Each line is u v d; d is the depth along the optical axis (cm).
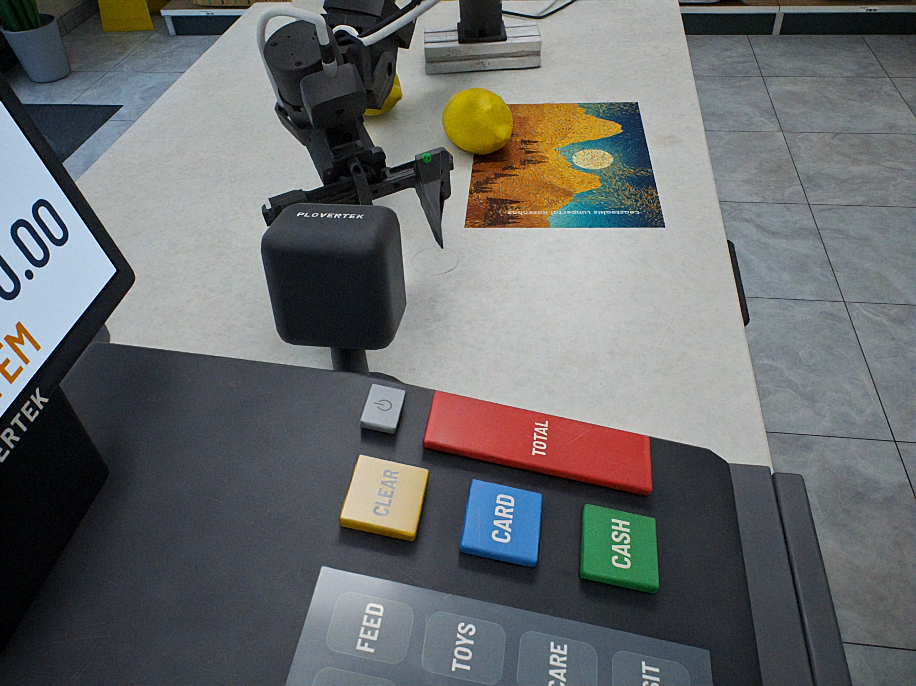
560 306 69.3
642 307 68.6
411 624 30.0
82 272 29.9
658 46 113.2
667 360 63.3
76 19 409.3
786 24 344.7
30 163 28.0
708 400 59.7
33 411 27.2
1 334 26.1
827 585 36.5
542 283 72.0
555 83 105.4
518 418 37.4
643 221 78.8
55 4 393.9
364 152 64.0
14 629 28.8
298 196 61.5
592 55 112.1
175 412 37.1
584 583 32.6
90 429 36.2
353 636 29.3
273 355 66.5
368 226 48.2
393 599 30.7
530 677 29.2
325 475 34.5
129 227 83.5
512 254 75.8
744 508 39.5
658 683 29.8
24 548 29.1
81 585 30.2
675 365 62.8
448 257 76.0
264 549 31.6
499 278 73.0
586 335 66.2
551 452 36.2
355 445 36.0
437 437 35.8
